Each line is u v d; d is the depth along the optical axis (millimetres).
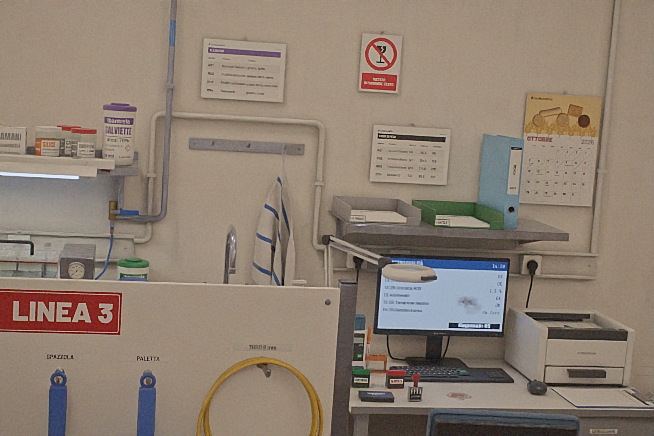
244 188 4113
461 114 4219
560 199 4323
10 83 3916
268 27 4046
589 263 4382
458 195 4261
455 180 4251
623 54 4299
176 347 1579
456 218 4141
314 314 1608
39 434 1562
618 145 4347
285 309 1600
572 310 4331
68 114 3965
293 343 1609
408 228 3870
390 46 4123
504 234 3935
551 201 4318
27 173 3551
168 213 4076
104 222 4040
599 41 4275
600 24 4266
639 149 4365
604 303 4429
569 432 3115
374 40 4109
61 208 4006
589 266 4382
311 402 1612
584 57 4273
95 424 1574
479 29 4185
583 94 4293
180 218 4086
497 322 4207
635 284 4442
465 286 4165
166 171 4009
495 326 4207
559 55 4255
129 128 3762
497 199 4052
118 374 1570
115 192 4027
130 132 3768
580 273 4381
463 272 4156
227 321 1587
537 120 4262
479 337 4356
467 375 4025
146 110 4011
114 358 1566
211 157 4075
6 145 3700
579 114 4289
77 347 1555
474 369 4101
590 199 4345
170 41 3949
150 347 1573
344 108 4137
